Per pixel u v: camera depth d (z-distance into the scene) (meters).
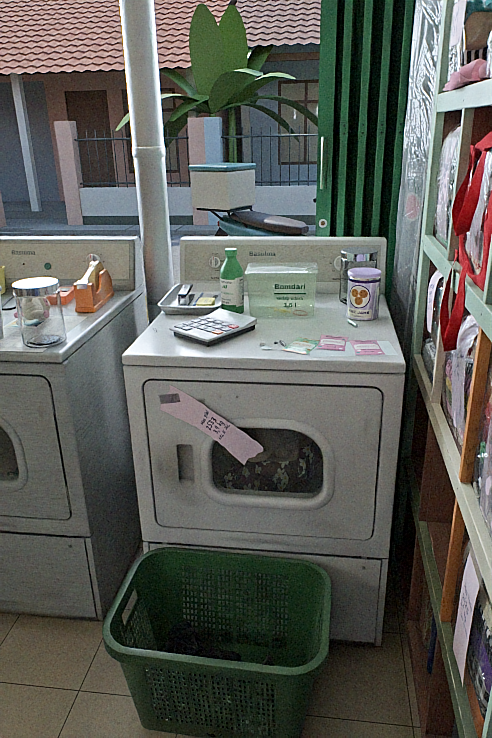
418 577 1.585
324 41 1.812
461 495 1.060
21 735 1.496
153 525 1.636
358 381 1.388
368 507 1.520
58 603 1.801
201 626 1.683
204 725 1.442
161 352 1.447
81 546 1.700
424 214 1.565
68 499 1.643
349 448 1.460
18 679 1.650
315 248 1.910
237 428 1.460
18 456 1.598
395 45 1.899
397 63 1.882
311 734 1.483
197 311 1.725
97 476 1.723
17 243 2.045
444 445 1.221
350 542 1.569
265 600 1.623
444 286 1.278
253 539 1.608
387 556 1.571
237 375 1.424
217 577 1.630
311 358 1.389
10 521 1.699
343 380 1.392
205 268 1.965
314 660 1.287
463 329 1.186
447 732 1.329
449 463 1.167
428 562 1.373
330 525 1.557
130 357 1.438
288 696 1.323
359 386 1.403
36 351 1.470
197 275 1.971
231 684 1.332
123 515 1.962
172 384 1.457
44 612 1.824
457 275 1.149
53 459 1.594
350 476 1.491
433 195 1.516
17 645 1.760
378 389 1.395
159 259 1.955
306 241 1.914
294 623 1.626
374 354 1.399
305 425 1.449
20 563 1.758
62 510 1.658
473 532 0.969
